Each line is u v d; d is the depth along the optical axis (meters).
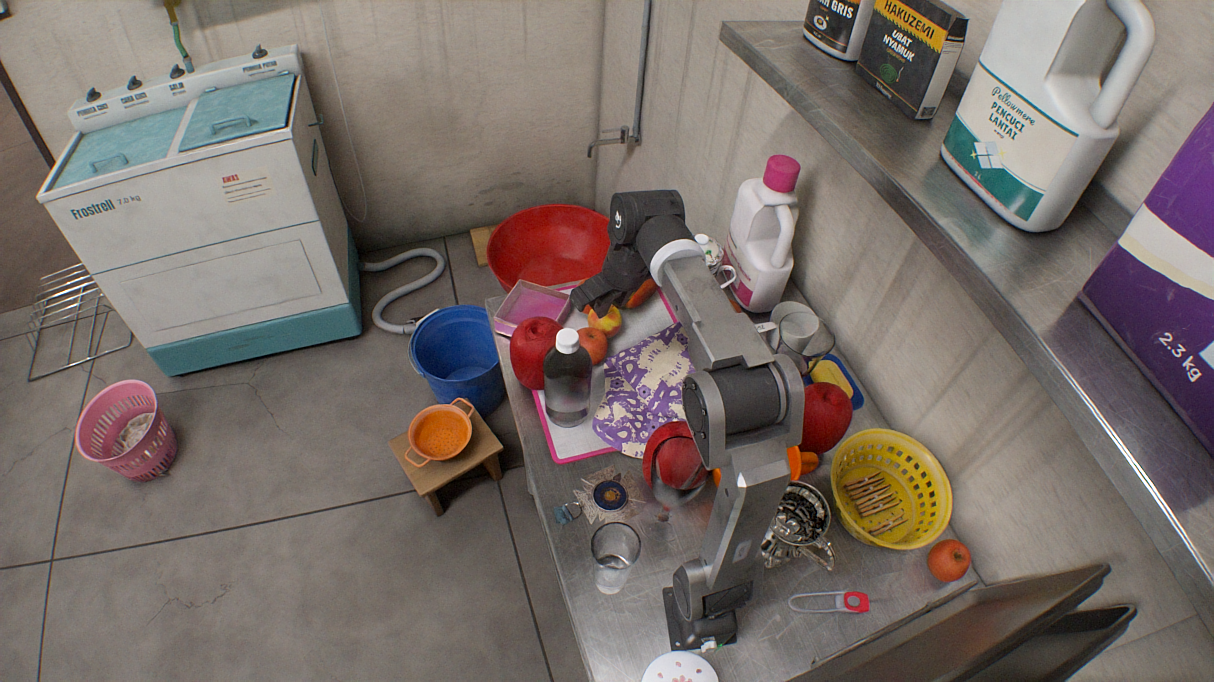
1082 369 0.390
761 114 1.156
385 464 1.738
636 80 1.764
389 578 1.513
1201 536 0.297
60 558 1.411
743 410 0.485
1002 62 0.456
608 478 0.885
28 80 1.339
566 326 1.072
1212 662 0.433
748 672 0.707
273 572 1.487
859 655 0.697
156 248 1.474
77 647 1.254
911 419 0.913
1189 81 0.396
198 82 1.481
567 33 1.914
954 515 0.840
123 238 1.407
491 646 1.418
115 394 1.603
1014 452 0.708
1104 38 0.395
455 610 1.472
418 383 1.937
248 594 1.437
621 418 0.914
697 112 1.428
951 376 0.808
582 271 2.307
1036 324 0.419
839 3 0.664
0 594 1.298
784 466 0.499
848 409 0.853
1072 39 0.389
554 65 1.993
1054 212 0.473
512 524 1.644
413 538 1.595
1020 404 0.688
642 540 0.826
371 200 2.165
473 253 2.350
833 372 0.987
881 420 0.973
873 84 0.664
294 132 1.439
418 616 1.453
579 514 0.843
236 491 1.633
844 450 0.860
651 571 0.796
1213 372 0.327
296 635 1.383
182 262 1.541
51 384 1.812
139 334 1.662
